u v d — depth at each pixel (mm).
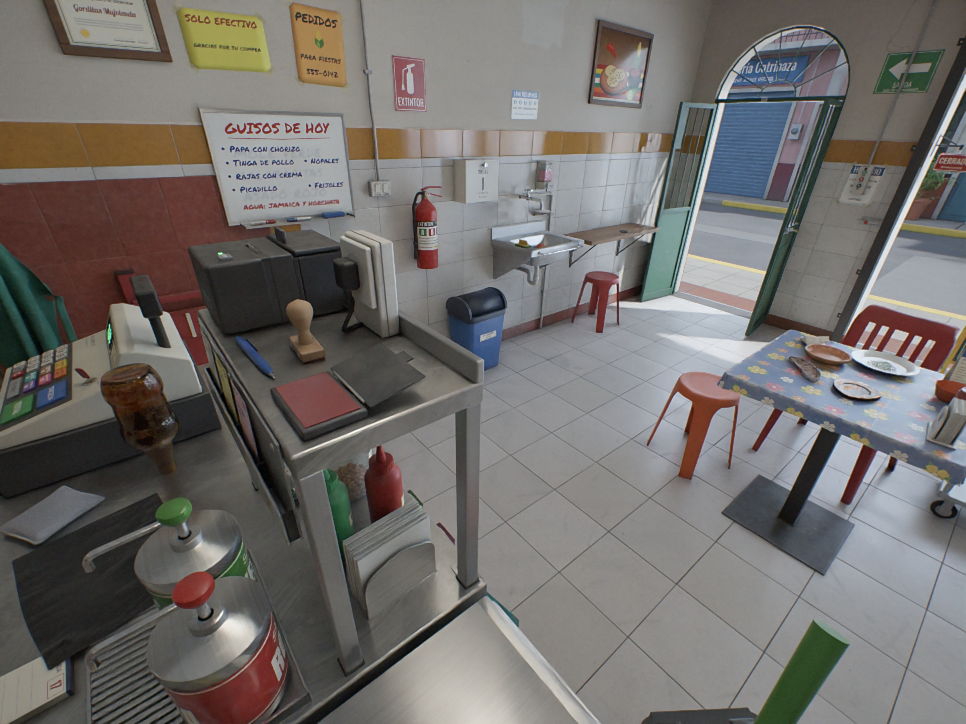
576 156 3374
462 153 2741
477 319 2903
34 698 545
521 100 2868
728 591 1703
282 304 645
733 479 2253
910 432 1381
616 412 2765
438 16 2338
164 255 1980
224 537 591
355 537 629
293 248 637
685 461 2226
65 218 1733
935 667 1475
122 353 874
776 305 3988
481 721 544
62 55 1572
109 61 1650
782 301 3941
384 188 2460
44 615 646
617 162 3706
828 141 3365
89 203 1759
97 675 572
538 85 2910
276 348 592
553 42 2855
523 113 2917
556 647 1506
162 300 1971
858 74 3150
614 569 1778
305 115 2108
